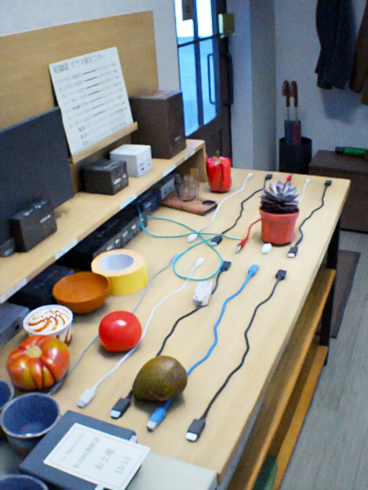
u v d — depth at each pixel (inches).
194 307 42.76
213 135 104.07
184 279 46.79
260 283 45.34
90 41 50.34
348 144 121.23
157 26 65.85
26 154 41.10
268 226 50.41
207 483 26.33
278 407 48.82
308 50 115.17
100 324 37.82
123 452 24.95
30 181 42.07
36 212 41.55
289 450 59.97
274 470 57.08
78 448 25.28
